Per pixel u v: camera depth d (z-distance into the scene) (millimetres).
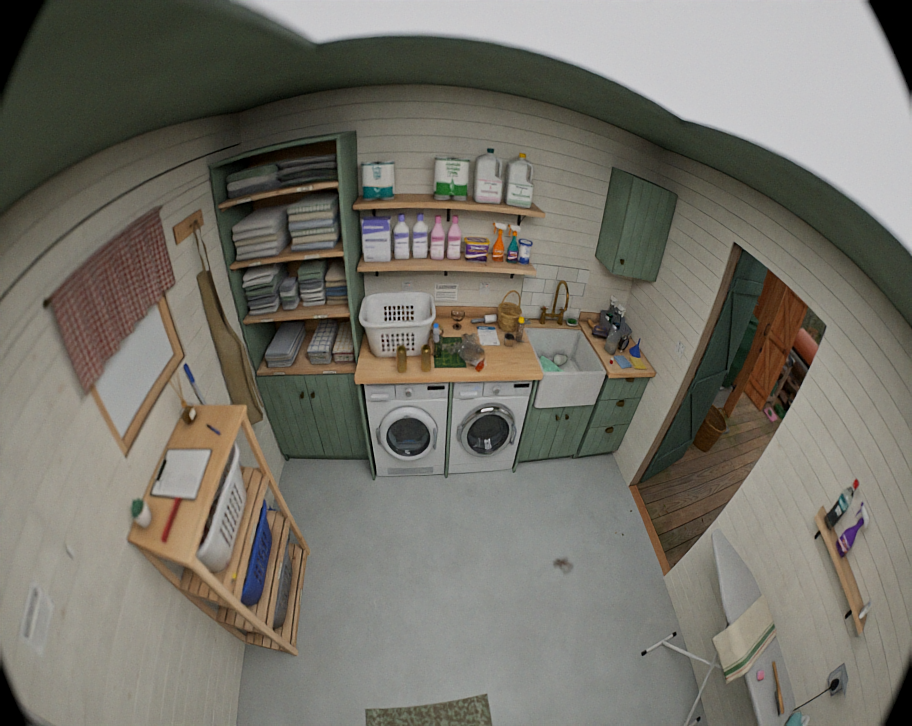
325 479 2374
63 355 377
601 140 1762
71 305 381
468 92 1572
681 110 696
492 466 2536
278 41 447
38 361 256
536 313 2469
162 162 795
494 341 2191
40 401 264
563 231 2126
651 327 2181
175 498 818
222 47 345
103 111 217
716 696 1039
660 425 2083
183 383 1137
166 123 706
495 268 1975
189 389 1188
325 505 2214
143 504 713
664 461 2489
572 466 2654
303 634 1540
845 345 537
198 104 704
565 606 1812
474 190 1792
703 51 275
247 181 1349
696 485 2483
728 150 696
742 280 1422
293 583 1688
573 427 2411
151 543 673
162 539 698
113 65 129
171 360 1064
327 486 2332
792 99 177
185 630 873
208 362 1368
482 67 938
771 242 972
